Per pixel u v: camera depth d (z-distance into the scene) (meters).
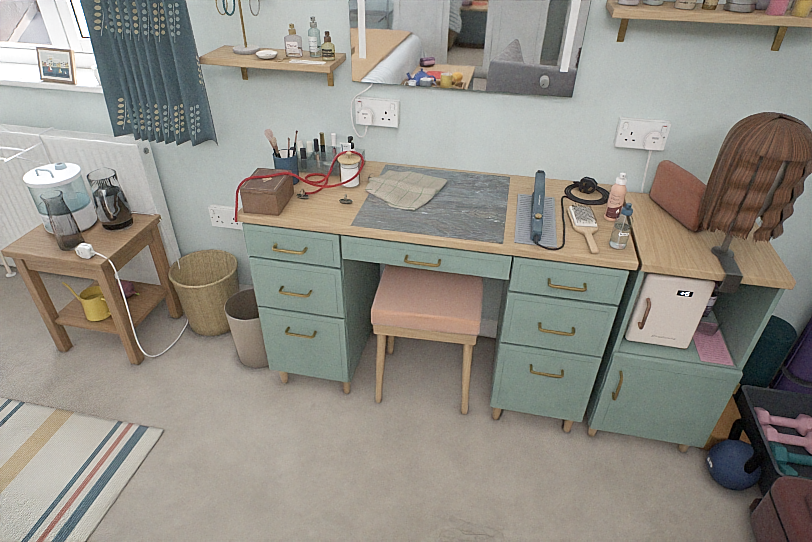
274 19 1.707
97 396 1.974
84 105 2.039
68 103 2.049
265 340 1.863
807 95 1.516
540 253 1.431
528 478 1.717
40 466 1.727
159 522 1.582
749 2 1.304
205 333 2.234
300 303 1.725
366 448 1.803
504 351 1.661
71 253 1.857
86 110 2.050
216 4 1.615
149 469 1.727
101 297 2.049
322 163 1.877
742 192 1.245
